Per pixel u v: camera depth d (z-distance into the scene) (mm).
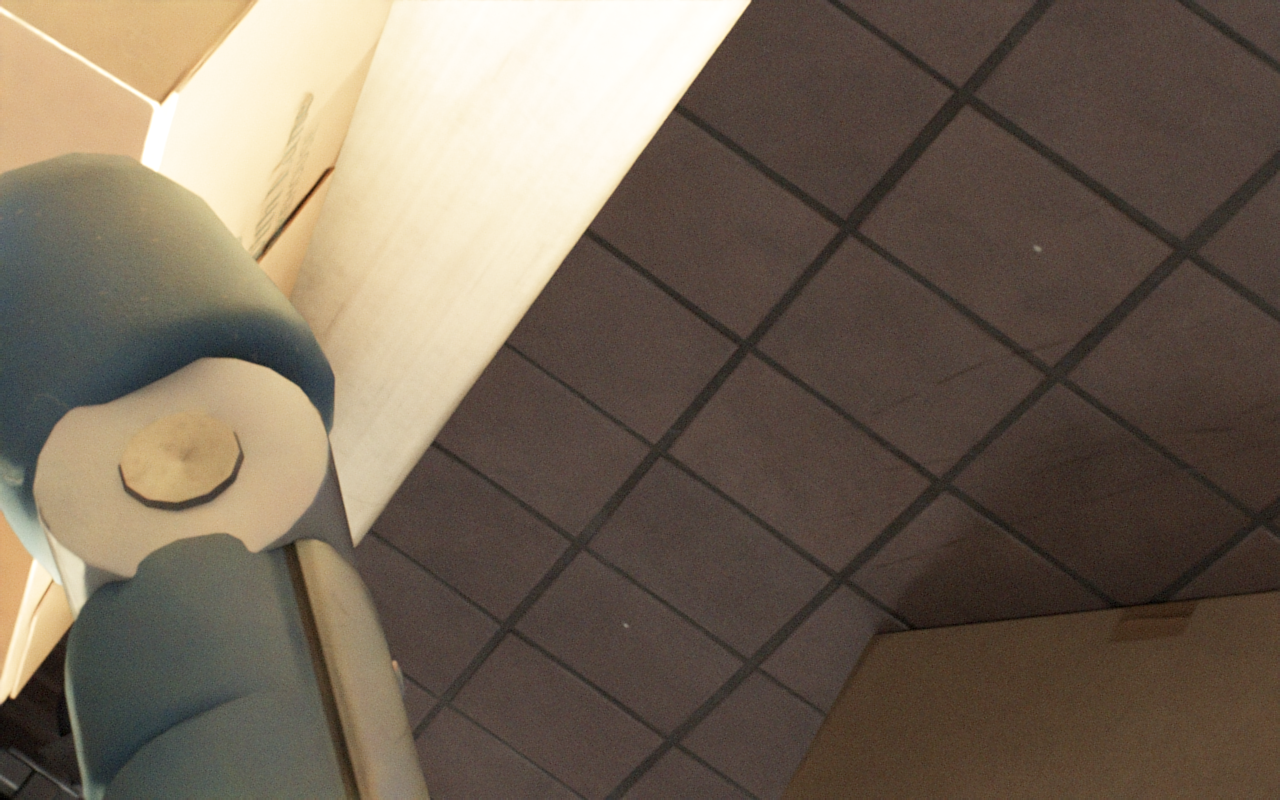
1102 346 1918
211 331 176
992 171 1853
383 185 607
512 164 584
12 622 623
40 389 175
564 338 2162
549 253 599
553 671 2477
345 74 560
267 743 157
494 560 2403
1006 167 1846
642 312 2101
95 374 174
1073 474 2018
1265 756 1883
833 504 2156
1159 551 2033
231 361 176
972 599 2161
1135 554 2047
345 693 161
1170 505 1996
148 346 175
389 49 577
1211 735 1928
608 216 2048
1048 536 2075
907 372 2020
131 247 180
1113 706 2008
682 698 2421
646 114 557
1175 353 1893
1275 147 1740
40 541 177
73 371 174
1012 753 2033
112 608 166
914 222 1916
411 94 583
